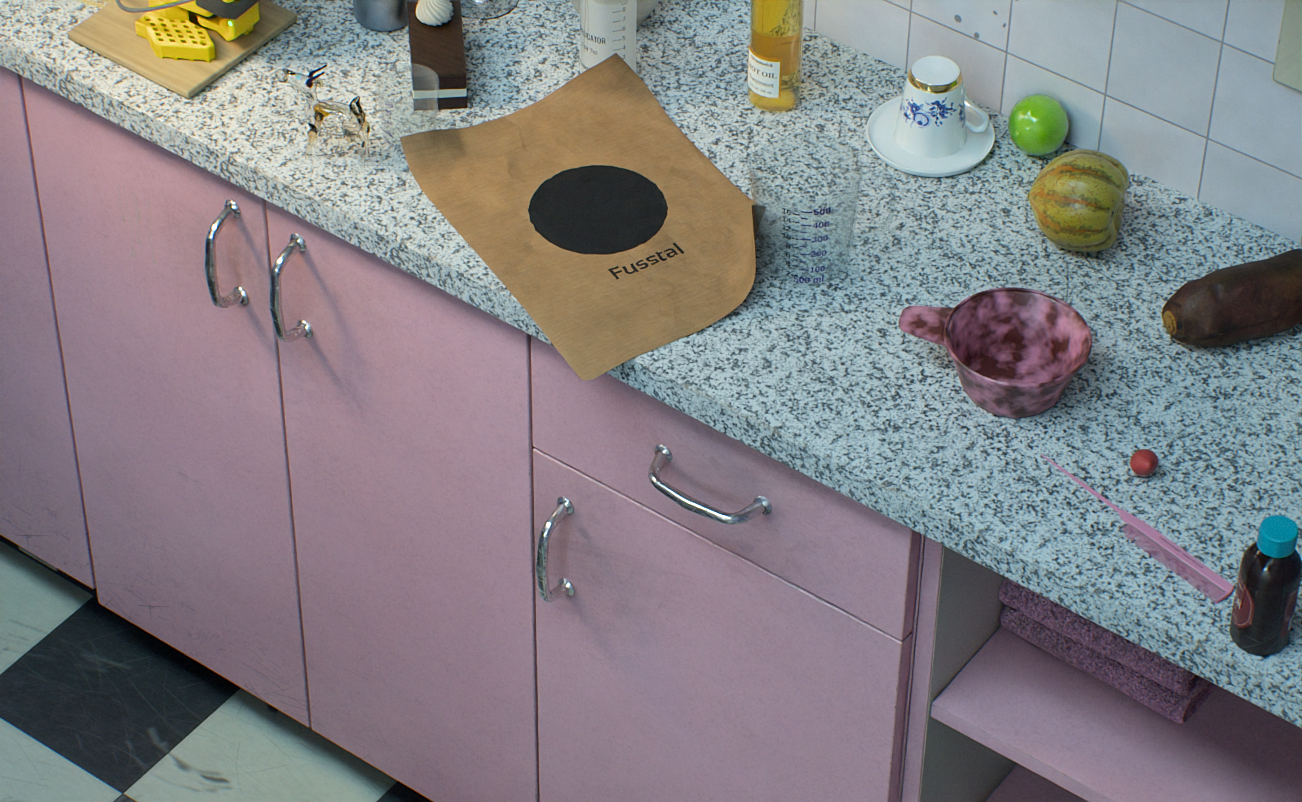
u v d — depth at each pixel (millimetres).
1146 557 2769
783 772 3185
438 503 3290
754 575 3041
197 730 3812
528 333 3013
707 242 3057
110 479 3655
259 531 3525
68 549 3800
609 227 3071
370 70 3242
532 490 3186
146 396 3513
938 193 3115
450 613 3388
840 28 3273
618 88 3193
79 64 3243
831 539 2944
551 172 3129
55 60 3247
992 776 3267
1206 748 2991
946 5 3170
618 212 3087
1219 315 2922
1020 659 3067
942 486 2827
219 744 3796
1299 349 2961
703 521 3043
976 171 3139
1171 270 3038
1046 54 3127
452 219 3075
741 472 2969
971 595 3000
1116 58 3077
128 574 3747
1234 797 2950
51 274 3494
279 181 3118
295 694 3669
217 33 3265
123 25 3272
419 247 3048
